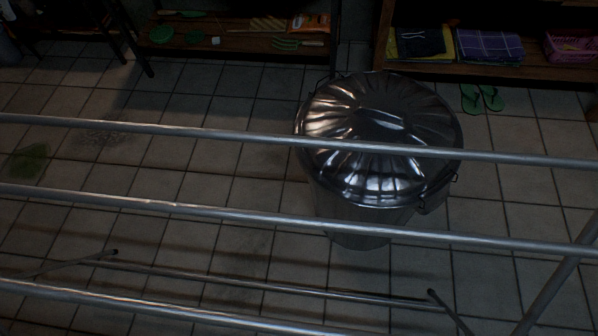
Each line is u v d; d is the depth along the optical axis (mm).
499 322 1224
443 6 1795
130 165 1675
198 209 418
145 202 426
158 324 1282
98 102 1910
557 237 1374
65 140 1778
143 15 2111
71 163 1697
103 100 1916
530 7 1731
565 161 426
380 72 1050
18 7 1834
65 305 1336
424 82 1858
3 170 1698
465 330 908
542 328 1206
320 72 1939
